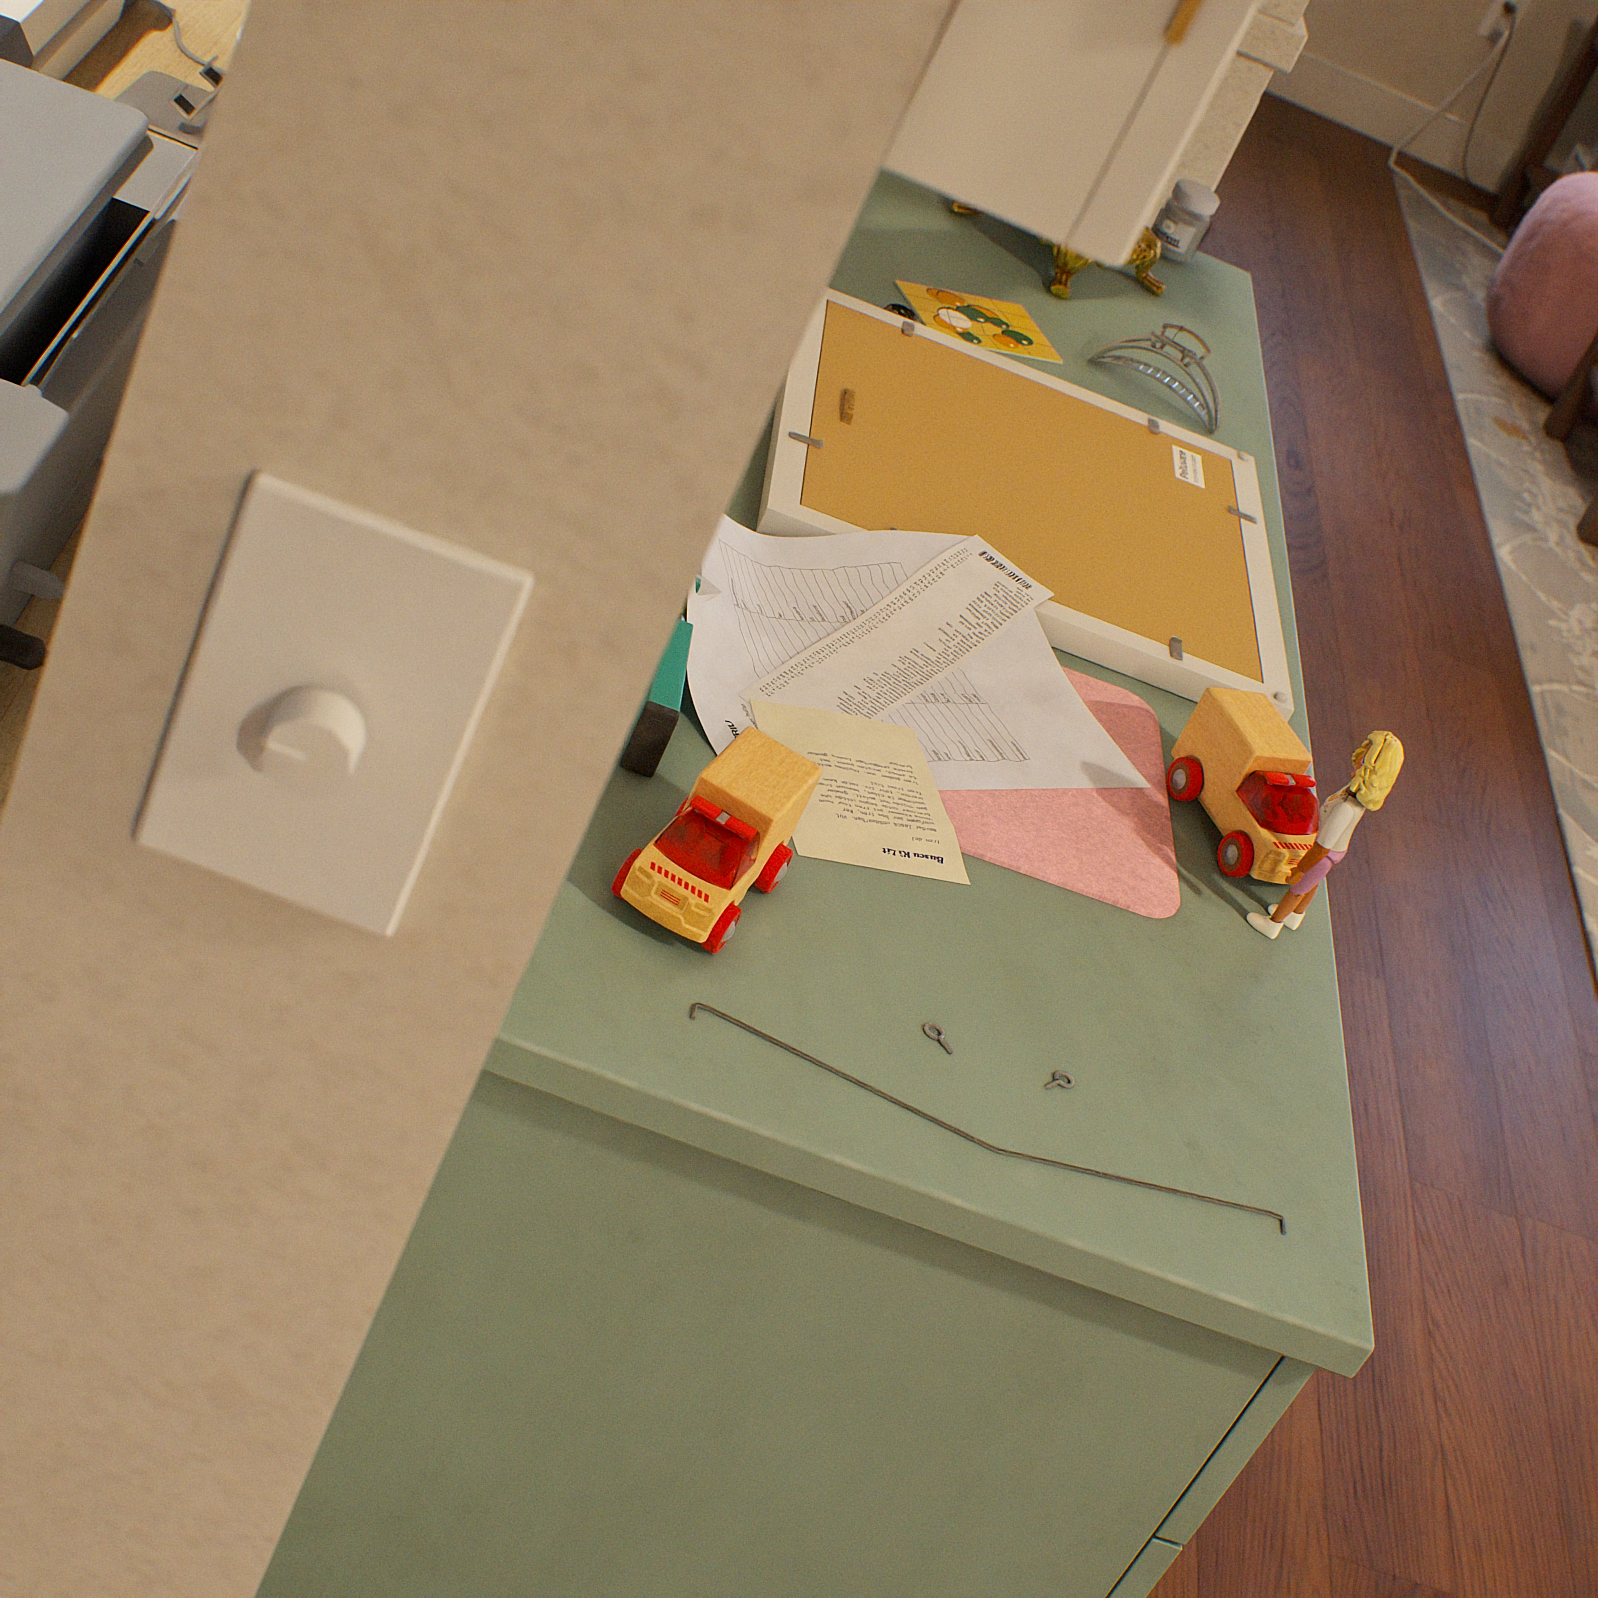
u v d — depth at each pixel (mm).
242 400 661
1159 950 1522
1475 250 5392
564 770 709
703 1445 1415
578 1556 1469
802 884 1446
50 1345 838
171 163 1599
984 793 1574
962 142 645
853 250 2112
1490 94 5683
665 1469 1427
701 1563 1463
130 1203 803
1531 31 5600
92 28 1972
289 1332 825
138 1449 860
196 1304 822
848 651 1636
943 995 1417
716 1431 1408
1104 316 2197
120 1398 848
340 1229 800
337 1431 1435
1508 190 5522
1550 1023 3236
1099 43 629
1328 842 1521
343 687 695
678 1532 1452
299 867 725
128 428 668
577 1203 1334
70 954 756
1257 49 2414
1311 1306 1331
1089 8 624
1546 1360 2732
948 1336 1359
